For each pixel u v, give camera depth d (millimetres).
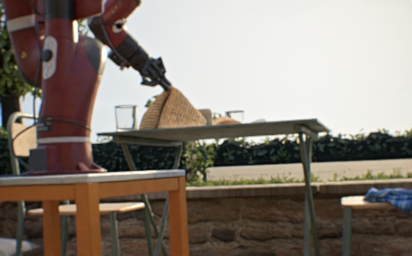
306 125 1798
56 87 1404
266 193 2505
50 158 1366
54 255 1675
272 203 2525
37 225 2917
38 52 1540
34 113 1441
